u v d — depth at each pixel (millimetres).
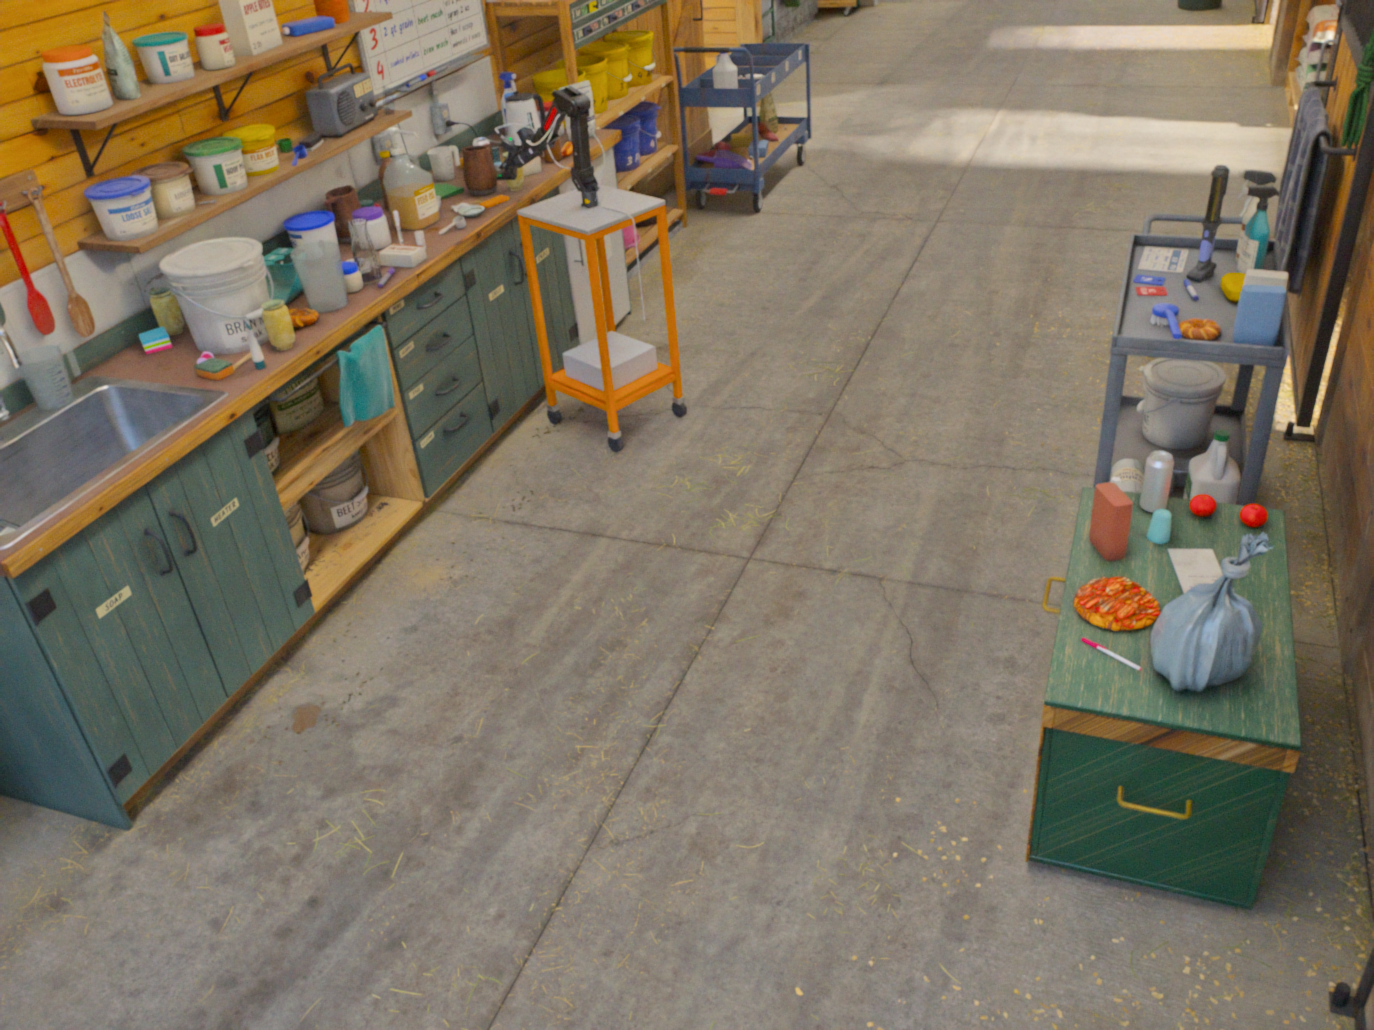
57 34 3279
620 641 3671
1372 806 2869
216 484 3257
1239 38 9637
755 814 3035
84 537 2861
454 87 5123
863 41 10621
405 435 4127
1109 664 2602
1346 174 4073
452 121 5000
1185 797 2541
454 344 4302
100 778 3046
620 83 5983
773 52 7425
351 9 4386
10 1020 2687
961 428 4628
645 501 4349
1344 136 3838
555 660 3617
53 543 2750
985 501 4180
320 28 4034
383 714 3468
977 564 3869
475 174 4593
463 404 4416
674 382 4792
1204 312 3498
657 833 3007
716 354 5361
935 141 7878
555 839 3015
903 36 10670
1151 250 3925
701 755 3228
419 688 3554
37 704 2952
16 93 3187
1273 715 2434
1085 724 2520
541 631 3743
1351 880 2728
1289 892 2717
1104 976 2572
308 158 3995
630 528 4205
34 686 2909
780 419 4800
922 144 7844
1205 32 9914
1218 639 2419
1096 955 2617
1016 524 4045
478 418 4532
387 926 2826
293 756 3346
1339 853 2798
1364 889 2707
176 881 2993
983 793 3038
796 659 3536
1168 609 2511
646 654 3608
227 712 3528
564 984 2656
